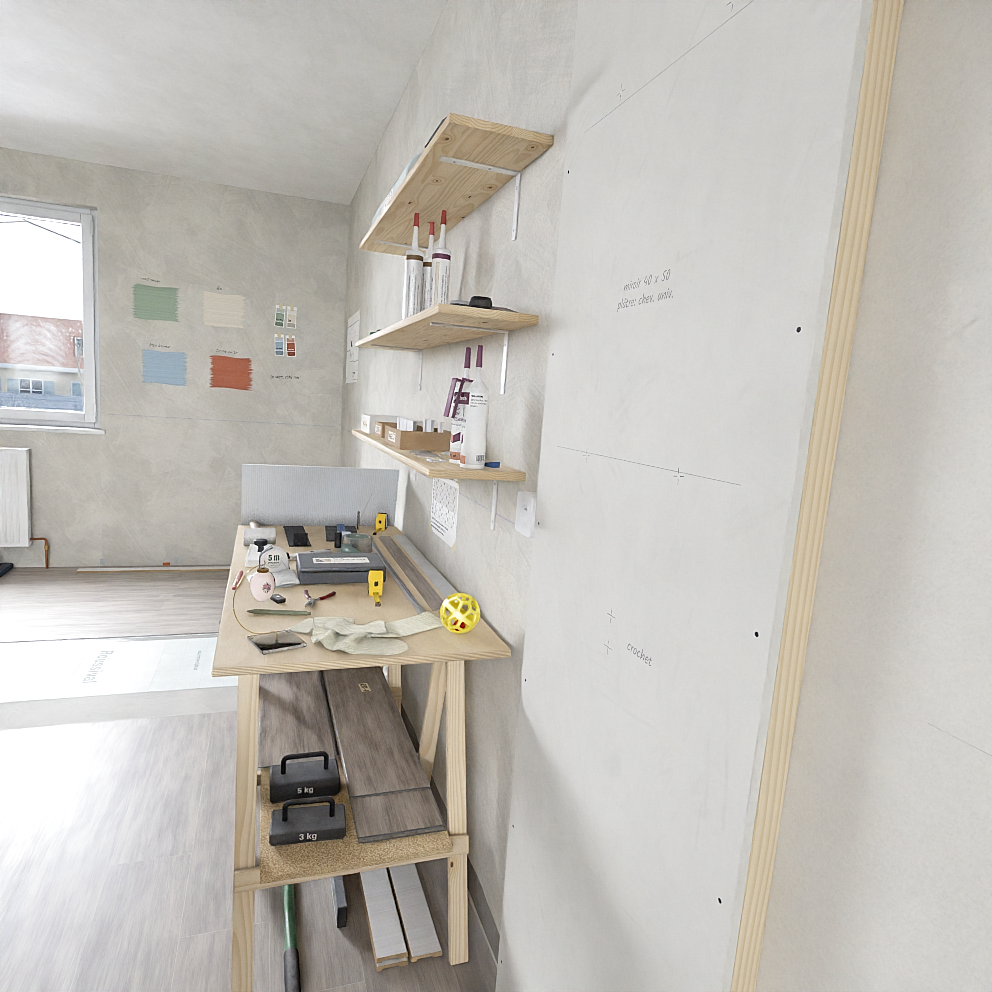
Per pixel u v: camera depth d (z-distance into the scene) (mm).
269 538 2078
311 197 4299
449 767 1510
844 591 616
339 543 2129
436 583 1807
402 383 2604
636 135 891
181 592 3868
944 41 535
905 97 567
